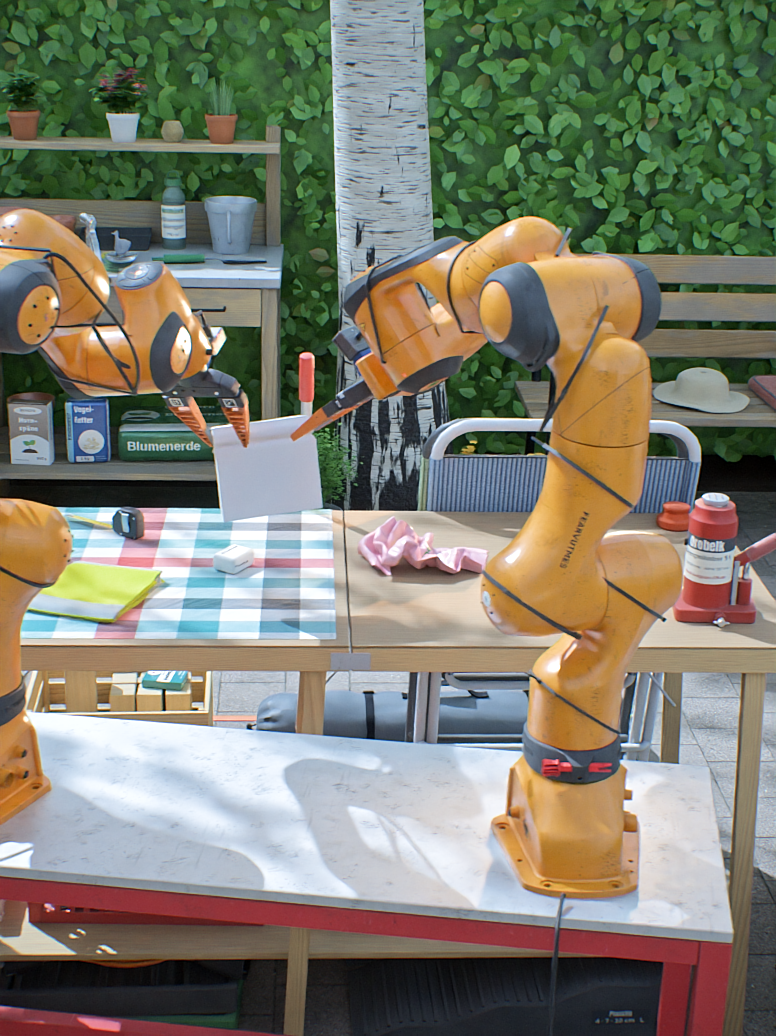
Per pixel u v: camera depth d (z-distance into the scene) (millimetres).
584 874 1830
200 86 4929
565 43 4890
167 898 1842
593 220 5173
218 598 2508
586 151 5029
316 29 4928
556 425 1752
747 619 2462
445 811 1993
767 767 3589
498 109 5037
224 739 2159
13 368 5257
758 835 3310
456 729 3553
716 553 2428
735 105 5044
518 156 5022
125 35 4909
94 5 4844
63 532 1905
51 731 2169
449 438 2835
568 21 4905
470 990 2700
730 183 5127
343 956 2598
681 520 2850
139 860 1870
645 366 1717
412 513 2910
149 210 4925
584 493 1745
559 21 4905
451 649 2362
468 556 2649
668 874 1869
